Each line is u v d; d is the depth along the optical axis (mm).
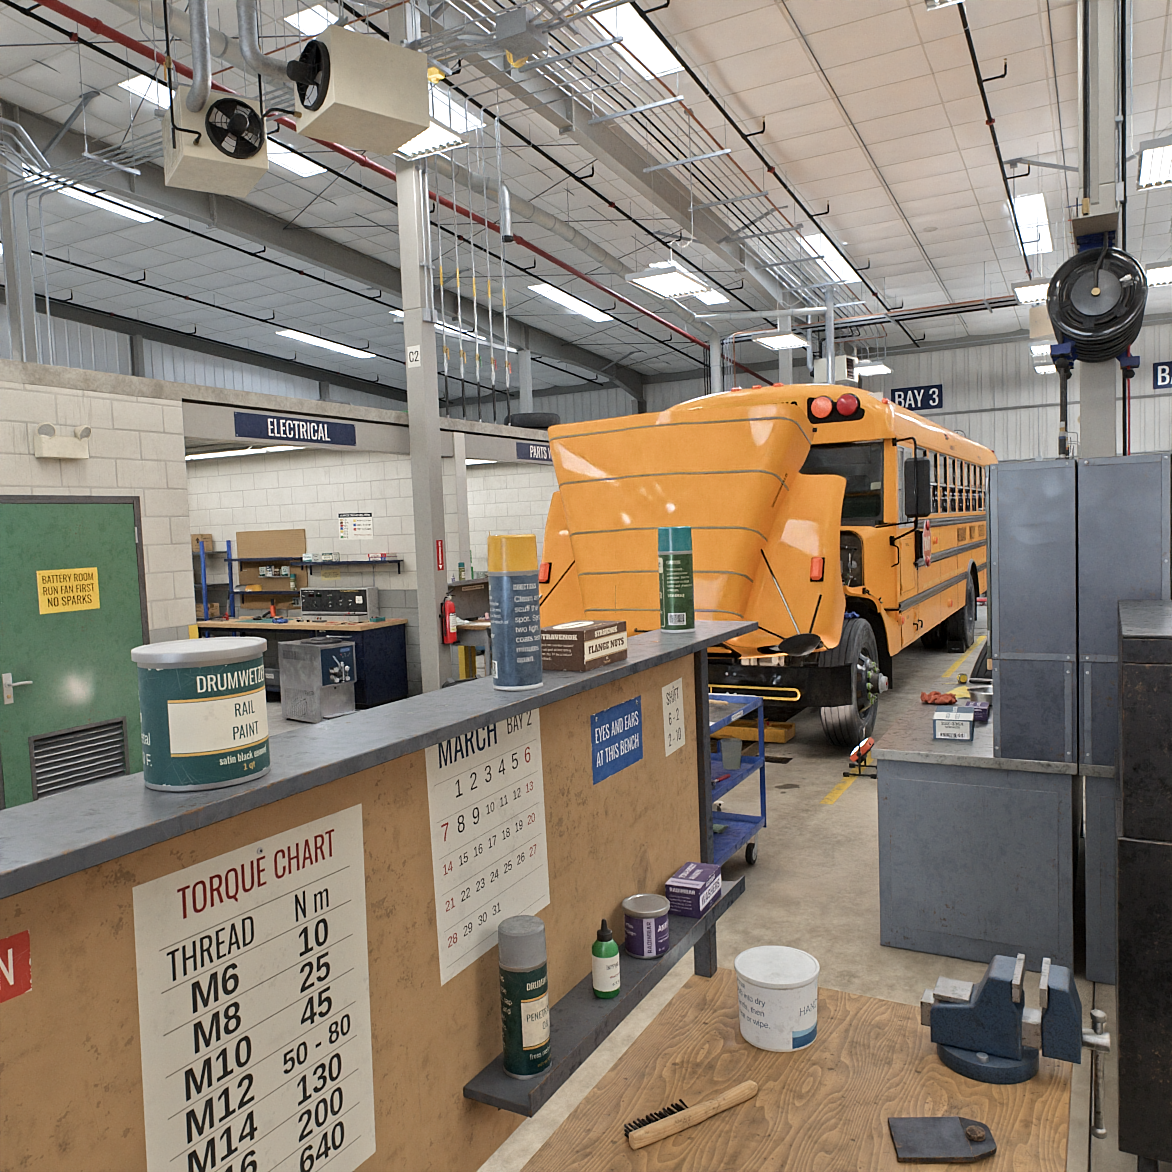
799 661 8420
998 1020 1665
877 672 7679
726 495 6518
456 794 1282
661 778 1873
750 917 4455
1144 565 3514
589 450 7093
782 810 6067
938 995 1723
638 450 6860
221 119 7081
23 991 769
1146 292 5368
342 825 1091
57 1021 795
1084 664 3631
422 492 9318
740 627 1896
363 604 10648
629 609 6770
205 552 11561
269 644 11679
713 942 2076
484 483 14438
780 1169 1450
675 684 1934
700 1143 1518
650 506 6742
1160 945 2445
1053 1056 1630
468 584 10156
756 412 6517
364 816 1124
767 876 4957
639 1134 1509
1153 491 3482
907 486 7956
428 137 8529
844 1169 1444
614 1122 1580
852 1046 1778
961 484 12162
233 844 956
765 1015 1768
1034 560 3687
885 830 4058
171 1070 891
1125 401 6529
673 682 1925
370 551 10804
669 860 1906
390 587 10708
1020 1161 1446
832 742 7528
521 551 1243
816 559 6495
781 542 6689
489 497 14414
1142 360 22674
